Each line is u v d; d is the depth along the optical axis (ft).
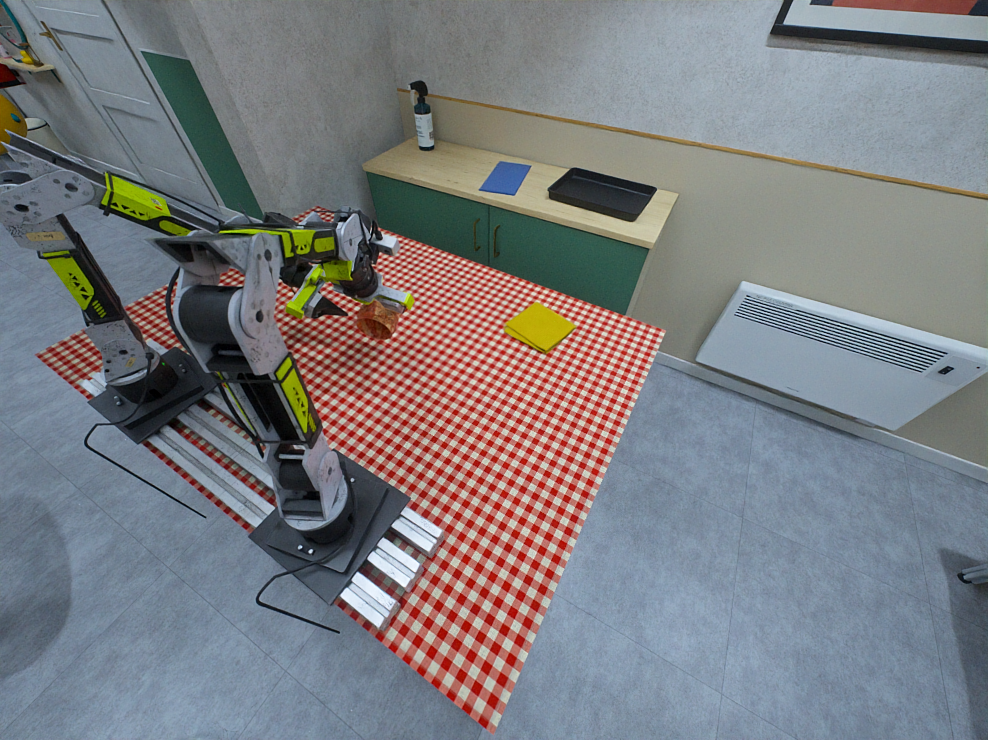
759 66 3.635
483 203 4.656
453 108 5.369
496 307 3.448
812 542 4.690
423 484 2.353
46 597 4.245
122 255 8.599
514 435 2.584
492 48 4.633
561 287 4.922
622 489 5.113
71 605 4.197
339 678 3.809
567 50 4.282
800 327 4.792
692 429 5.733
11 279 7.993
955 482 5.215
